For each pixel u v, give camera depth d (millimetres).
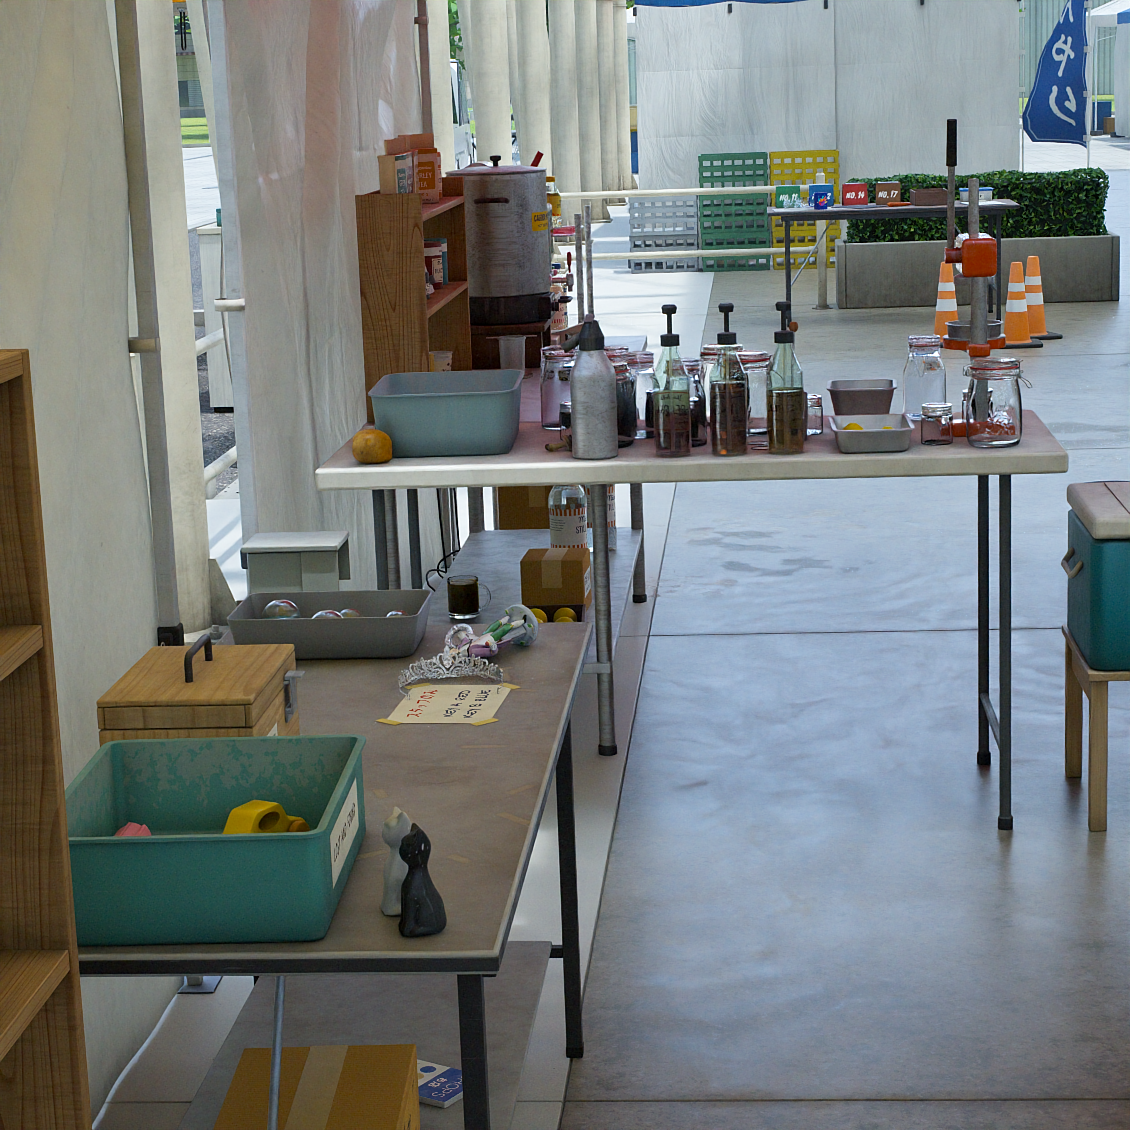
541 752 3183
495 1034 3534
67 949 2176
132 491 4051
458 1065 3428
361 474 4922
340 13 6086
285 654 3108
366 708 3438
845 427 5023
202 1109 3313
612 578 6557
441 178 6161
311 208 5914
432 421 5010
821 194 14560
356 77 6592
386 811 2952
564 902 3891
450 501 8007
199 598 7001
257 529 4868
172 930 2514
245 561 4863
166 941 2517
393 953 2476
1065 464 4812
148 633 4129
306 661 3730
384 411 5011
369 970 2479
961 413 5373
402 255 5491
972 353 5004
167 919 2511
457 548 8094
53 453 3730
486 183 6420
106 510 3953
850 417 5063
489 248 6455
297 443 5586
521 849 2789
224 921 2509
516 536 7202
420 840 2499
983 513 5375
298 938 2510
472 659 3585
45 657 2122
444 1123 3240
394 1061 3150
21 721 2135
